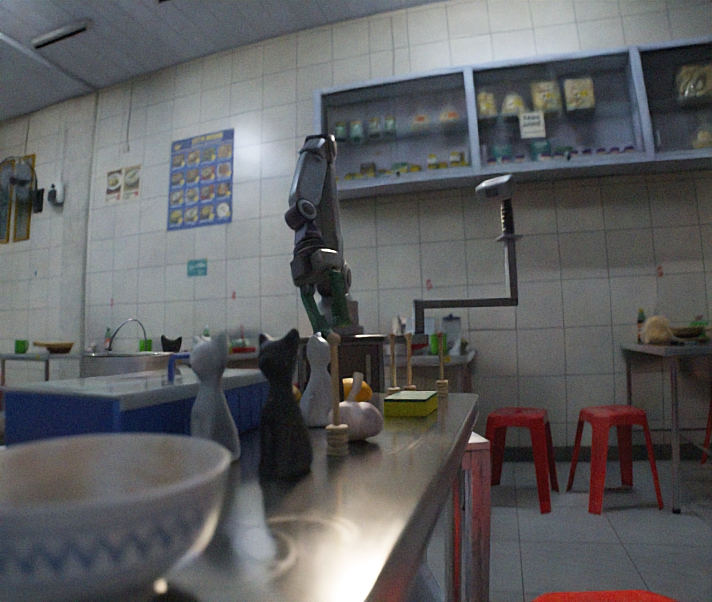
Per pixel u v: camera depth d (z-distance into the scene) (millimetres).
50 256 4241
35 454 203
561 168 2703
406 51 3307
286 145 3534
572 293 2851
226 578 190
